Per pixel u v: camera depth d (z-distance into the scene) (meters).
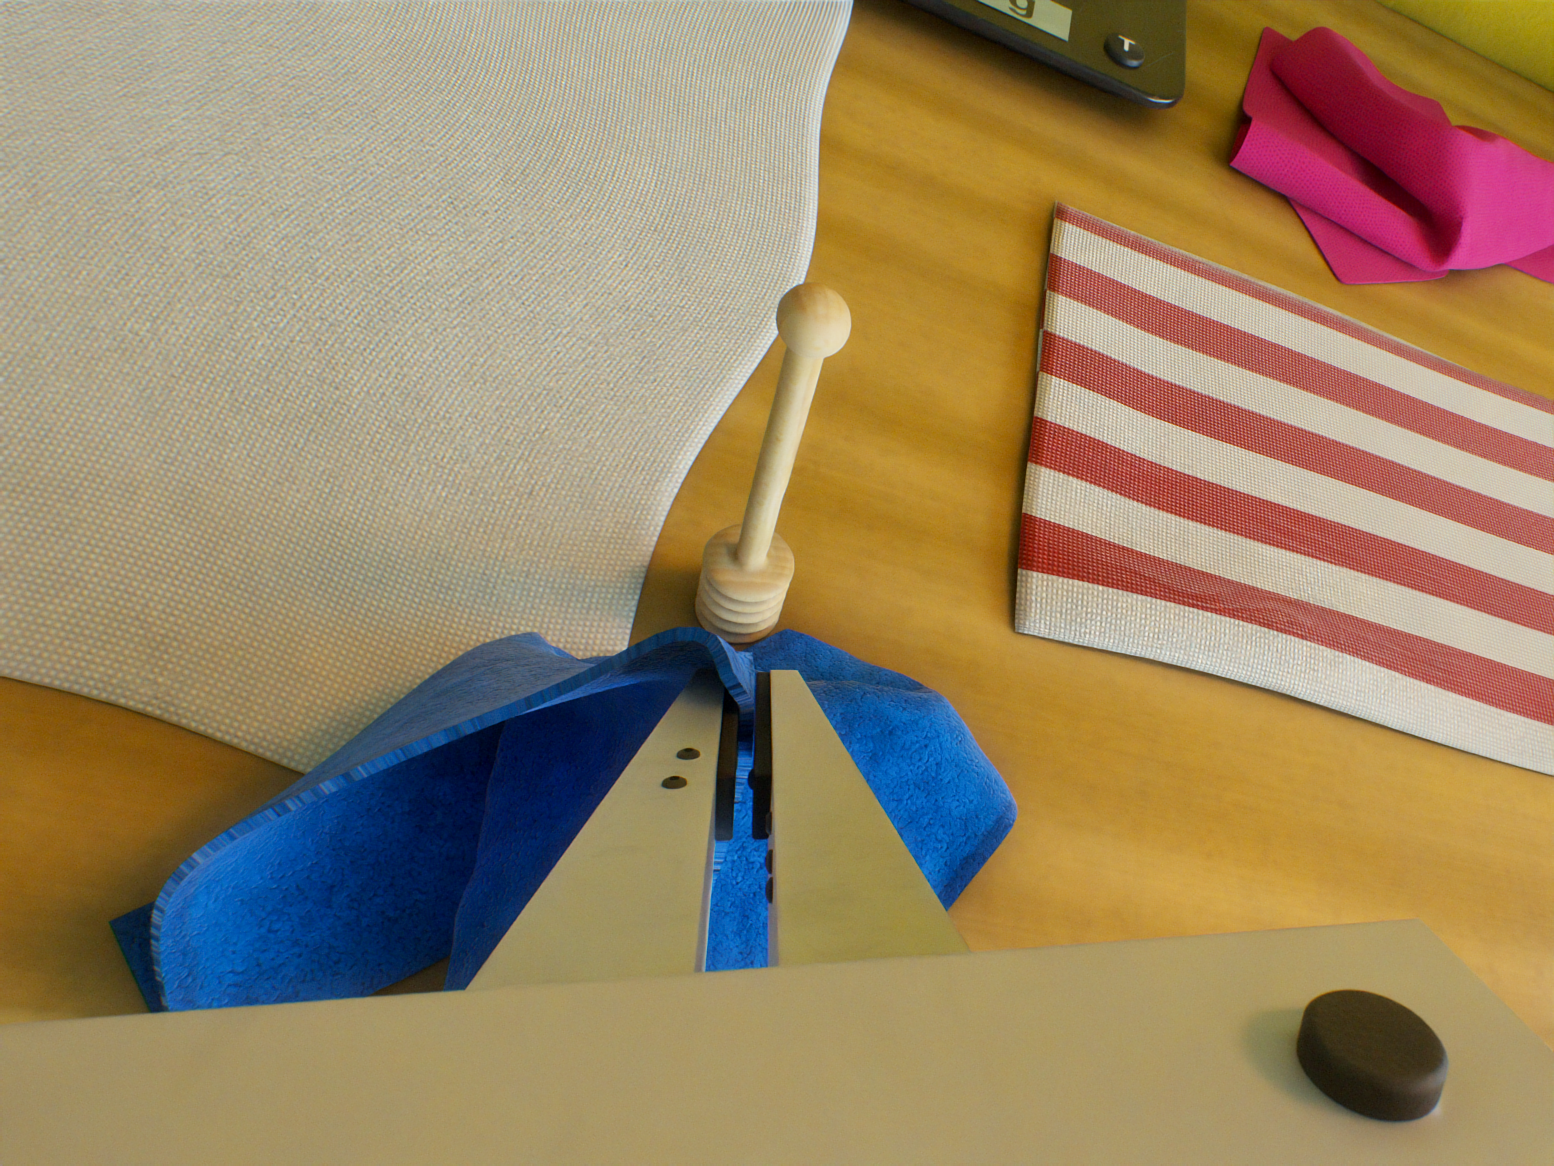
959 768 0.235
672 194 0.307
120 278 0.230
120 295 0.228
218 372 0.228
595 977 0.072
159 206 0.242
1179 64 0.431
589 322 0.273
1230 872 0.268
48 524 0.201
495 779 0.198
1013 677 0.271
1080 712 0.274
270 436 0.226
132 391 0.219
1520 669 0.349
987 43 0.414
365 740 0.160
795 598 0.257
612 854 0.089
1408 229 0.448
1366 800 0.297
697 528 0.256
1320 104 0.474
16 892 0.173
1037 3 0.409
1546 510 0.402
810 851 0.094
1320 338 0.397
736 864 0.218
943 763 0.234
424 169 0.277
